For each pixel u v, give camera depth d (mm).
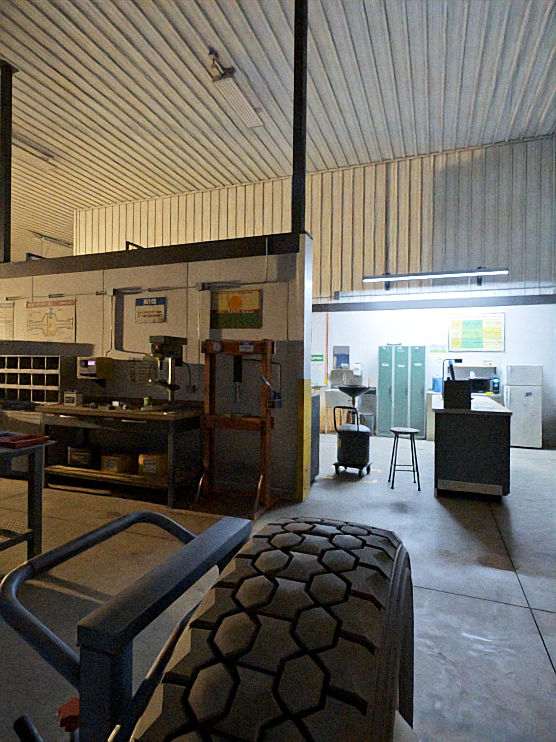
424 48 5470
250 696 443
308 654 484
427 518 3800
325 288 8979
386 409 8060
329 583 569
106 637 560
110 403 5023
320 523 771
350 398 8166
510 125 7220
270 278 4374
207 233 10013
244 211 9648
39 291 5550
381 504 4169
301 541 691
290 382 4294
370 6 4874
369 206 8647
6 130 5875
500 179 7792
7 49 5572
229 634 509
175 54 5630
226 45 5498
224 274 4567
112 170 9110
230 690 453
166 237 10429
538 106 6698
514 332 7707
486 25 5101
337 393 8253
